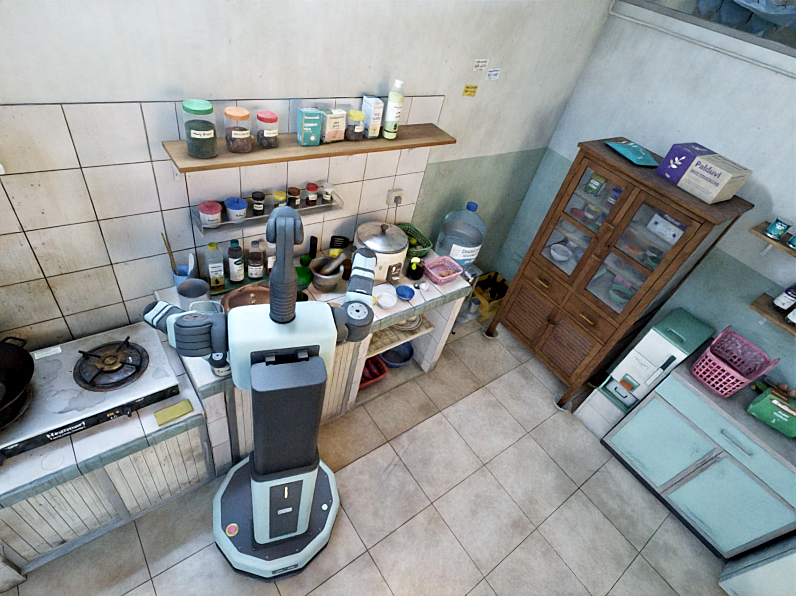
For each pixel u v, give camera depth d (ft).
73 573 5.578
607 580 6.921
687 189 6.598
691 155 6.449
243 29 4.508
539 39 7.200
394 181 7.311
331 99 5.608
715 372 6.727
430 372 9.315
